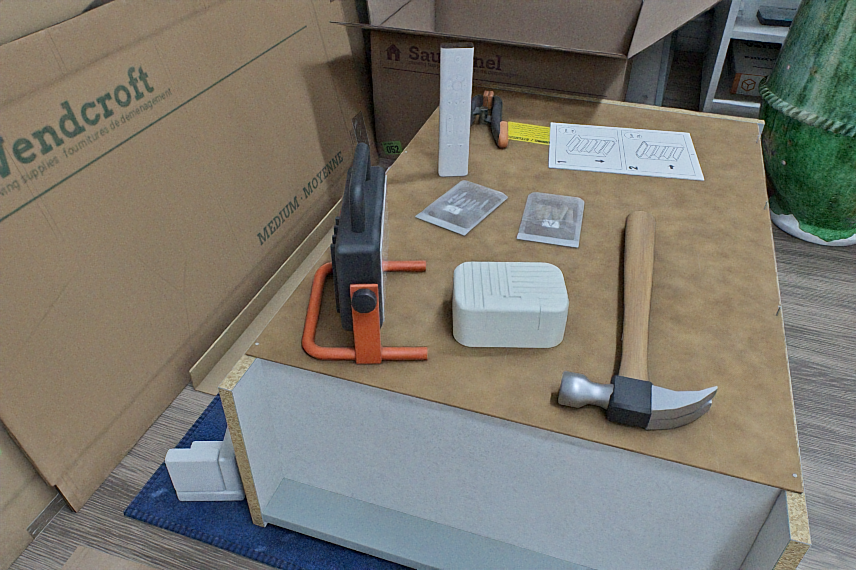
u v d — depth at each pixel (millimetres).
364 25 1088
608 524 642
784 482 543
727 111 1554
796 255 1185
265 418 698
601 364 646
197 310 939
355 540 712
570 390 586
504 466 640
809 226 1210
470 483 672
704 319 700
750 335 681
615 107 1120
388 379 628
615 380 593
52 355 733
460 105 869
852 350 996
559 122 1072
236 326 987
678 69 1885
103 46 778
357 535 716
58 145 729
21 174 691
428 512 724
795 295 1096
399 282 744
